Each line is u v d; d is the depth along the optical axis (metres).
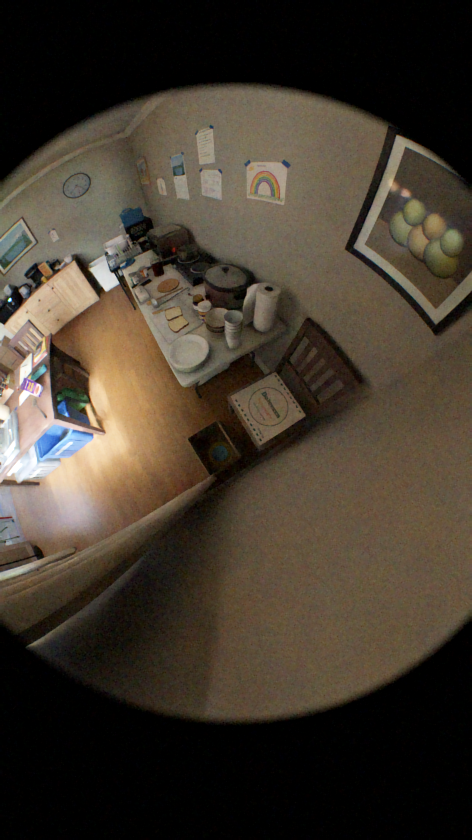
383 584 0.059
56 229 0.974
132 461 1.498
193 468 1.493
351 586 0.077
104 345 1.911
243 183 0.498
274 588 0.126
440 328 0.294
